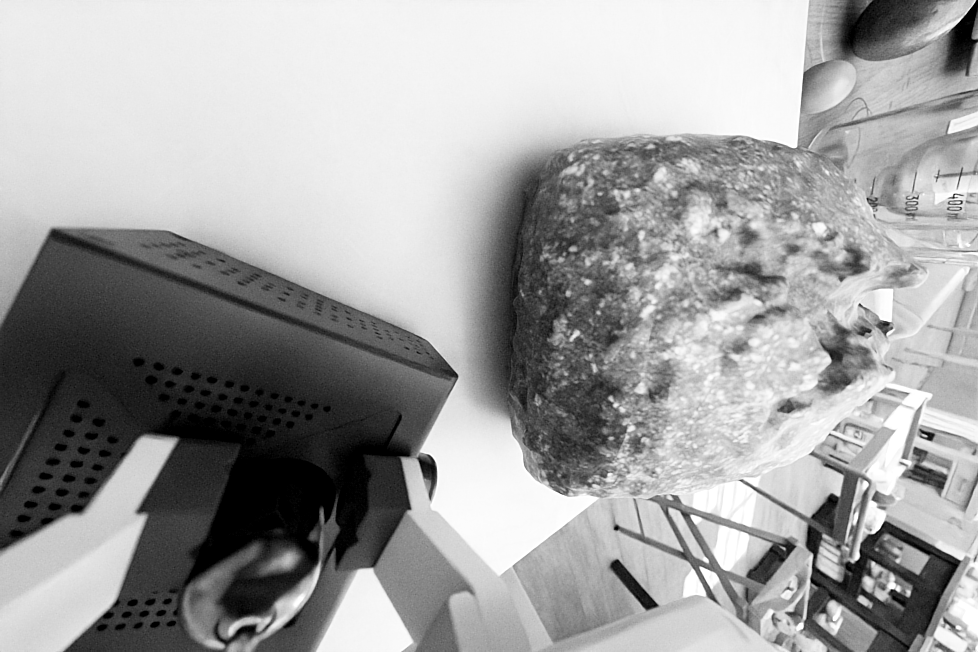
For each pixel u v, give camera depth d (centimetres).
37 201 7.5
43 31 7.0
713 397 8.5
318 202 9.9
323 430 7.3
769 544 323.9
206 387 6.2
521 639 5.3
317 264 10.3
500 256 13.1
